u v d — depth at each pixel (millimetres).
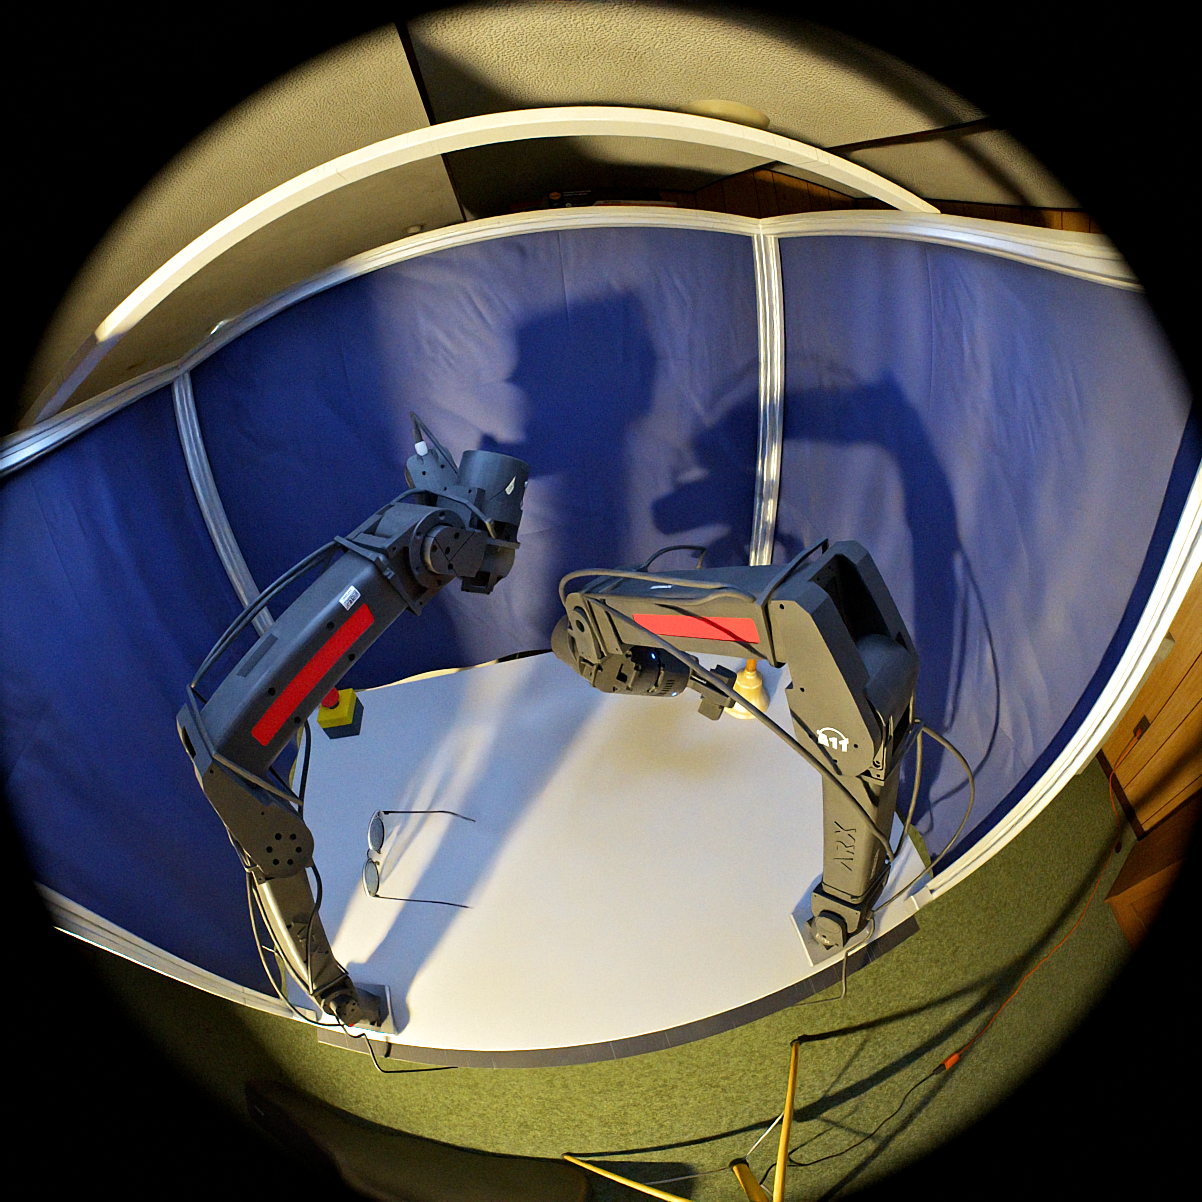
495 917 467
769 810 555
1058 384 154
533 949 432
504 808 597
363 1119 364
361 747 688
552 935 447
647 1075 659
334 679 266
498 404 565
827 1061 563
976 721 358
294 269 1943
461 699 765
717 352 576
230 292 1518
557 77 336
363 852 533
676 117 128
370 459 562
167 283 97
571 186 1417
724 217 409
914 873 424
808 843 505
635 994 378
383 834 557
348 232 1717
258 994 231
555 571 749
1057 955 397
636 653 459
